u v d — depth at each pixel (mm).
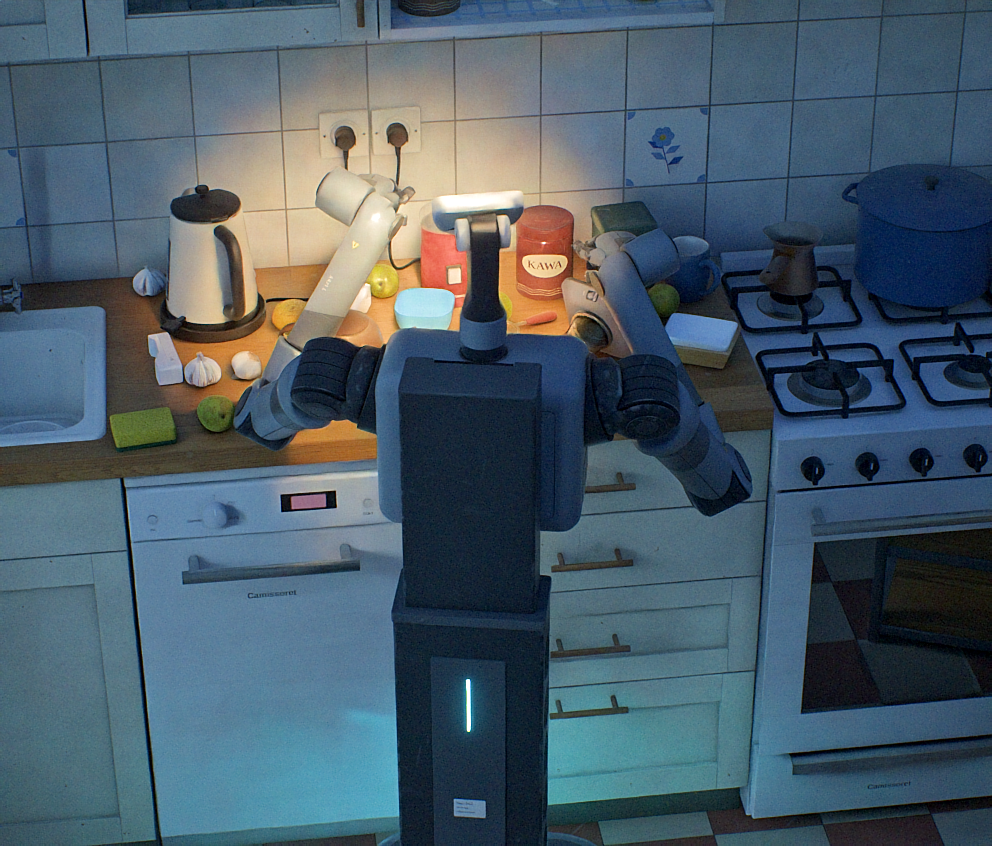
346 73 4247
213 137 4275
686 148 4409
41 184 4276
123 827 4299
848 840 4472
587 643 4237
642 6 3954
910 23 4341
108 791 4264
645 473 4062
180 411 4003
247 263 4183
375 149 4319
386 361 3443
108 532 3981
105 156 4266
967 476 4128
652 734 4361
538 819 3598
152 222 4343
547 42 4267
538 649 3438
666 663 4273
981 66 4404
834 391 4117
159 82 4209
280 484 3971
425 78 4272
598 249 3907
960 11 4343
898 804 4476
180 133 4263
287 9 3841
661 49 4303
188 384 4075
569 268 4304
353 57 4233
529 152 4371
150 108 4231
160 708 4174
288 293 4336
